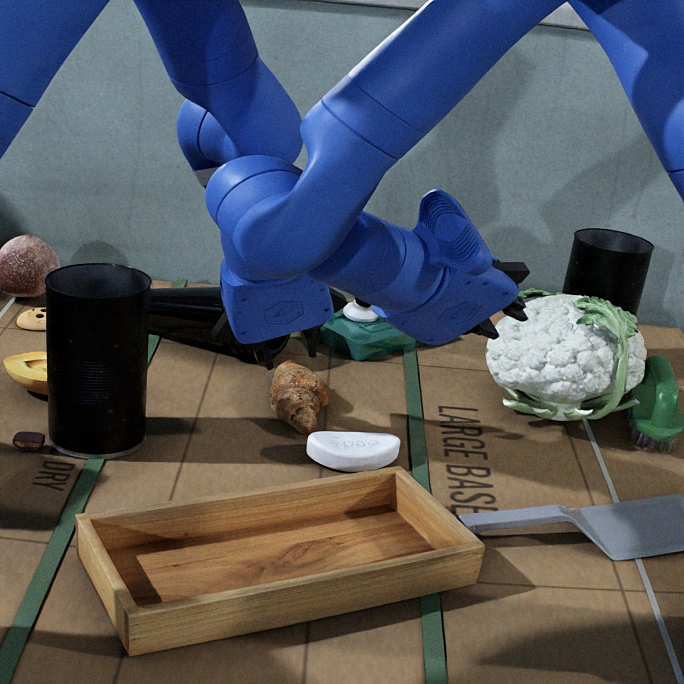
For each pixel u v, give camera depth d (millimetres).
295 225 701
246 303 1013
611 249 1371
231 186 729
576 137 1518
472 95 1493
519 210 1575
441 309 903
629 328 1160
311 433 1159
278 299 1020
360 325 1391
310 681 781
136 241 1612
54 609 832
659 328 1558
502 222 1584
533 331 1165
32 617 815
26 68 587
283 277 735
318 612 846
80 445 1054
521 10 639
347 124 687
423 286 846
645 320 1655
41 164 1555
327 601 844
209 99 786
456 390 1294
